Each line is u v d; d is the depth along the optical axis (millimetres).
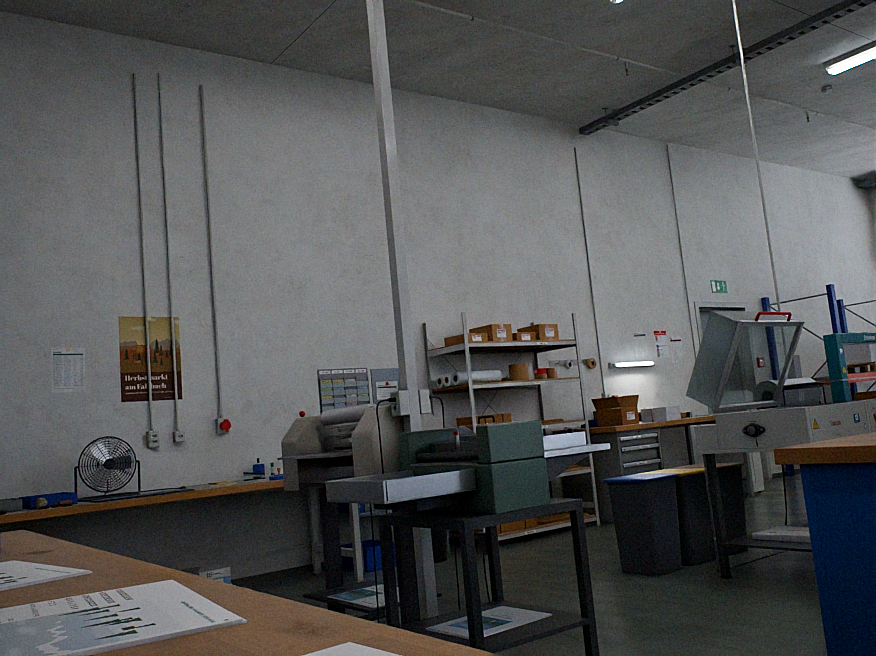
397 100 7395
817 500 2243
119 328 5659
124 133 5895
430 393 7064
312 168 6764
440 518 3071
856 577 2157
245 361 6157
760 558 4991
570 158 8618
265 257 6389
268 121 6593
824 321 11060
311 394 6433
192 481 5786
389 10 6018
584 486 7547
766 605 3949
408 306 3786
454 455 3281
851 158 11081
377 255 7003
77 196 5635
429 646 579
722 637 3489
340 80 7066
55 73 5679
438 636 3165
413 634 617
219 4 5717
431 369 7144
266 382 6229
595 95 8013
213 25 5993
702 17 6595
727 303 9816
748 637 3453
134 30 5958
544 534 7014
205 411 5919
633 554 5007
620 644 3529
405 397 3689
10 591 1019
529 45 6800
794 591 4174
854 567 2161
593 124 8525
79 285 5551
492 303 7672
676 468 5536
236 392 6078
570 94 7928
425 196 7408
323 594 4148
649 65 7428
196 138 6210
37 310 5373
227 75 6445
